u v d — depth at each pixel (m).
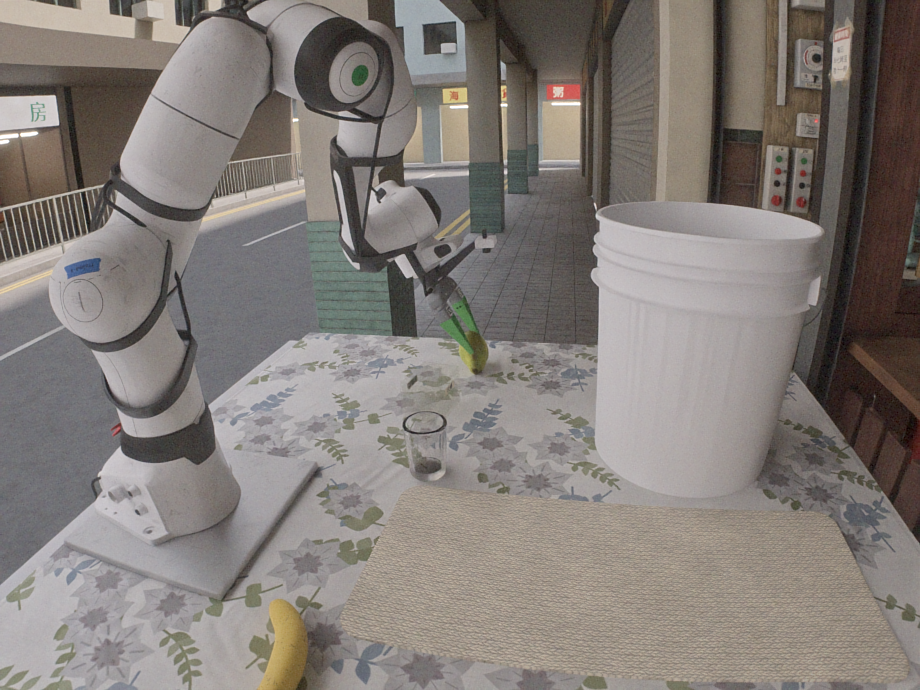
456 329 1.003
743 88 1.681
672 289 0.578
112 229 0.494
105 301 0.446
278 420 0.913
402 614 0.517
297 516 0.673
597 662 0.447
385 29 0.607
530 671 0.449
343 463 0.787
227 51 0.460
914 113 0.764
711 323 0.568
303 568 0.585
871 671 0.381
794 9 1.512
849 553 0.524
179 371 0.580
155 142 0.469
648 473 0.685
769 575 0.518
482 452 0.802
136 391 0.549
